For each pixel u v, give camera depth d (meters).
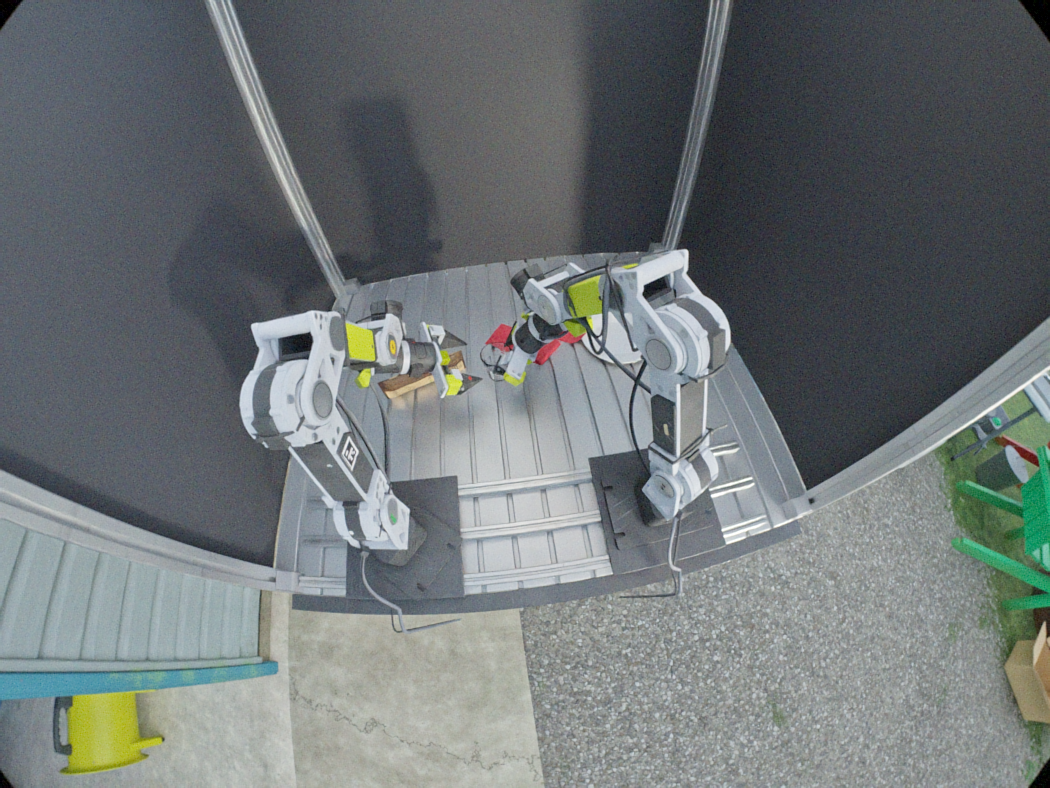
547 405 0.667
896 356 0.309
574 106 0.591
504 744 0.808
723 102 0.511
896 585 0.890
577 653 0.989
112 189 0.201
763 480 0.546
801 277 0.476
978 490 0.920
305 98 0.472
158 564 0.240
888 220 0.271
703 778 0.654
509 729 0.841
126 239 0.240
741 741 0.710
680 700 0.847
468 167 0.698
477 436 0.636
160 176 0.273
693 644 0.959
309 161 0.596
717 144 0.589
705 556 0.487
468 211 0.800
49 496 0.129
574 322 0.485
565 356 0.734
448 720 0.859
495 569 0.500
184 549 0.286
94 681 0.272
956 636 0.645
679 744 0.750
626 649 0.981
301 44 0.374
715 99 0.530
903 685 0.630
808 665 0.817
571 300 0.396
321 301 0.824
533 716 0.866
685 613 1.029
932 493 1.080
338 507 0.369
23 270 0.114
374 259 0.872
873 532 1.056
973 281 0.174
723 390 0.665
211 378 0.422
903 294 0.279
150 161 0.248
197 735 0.670
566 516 0.524
